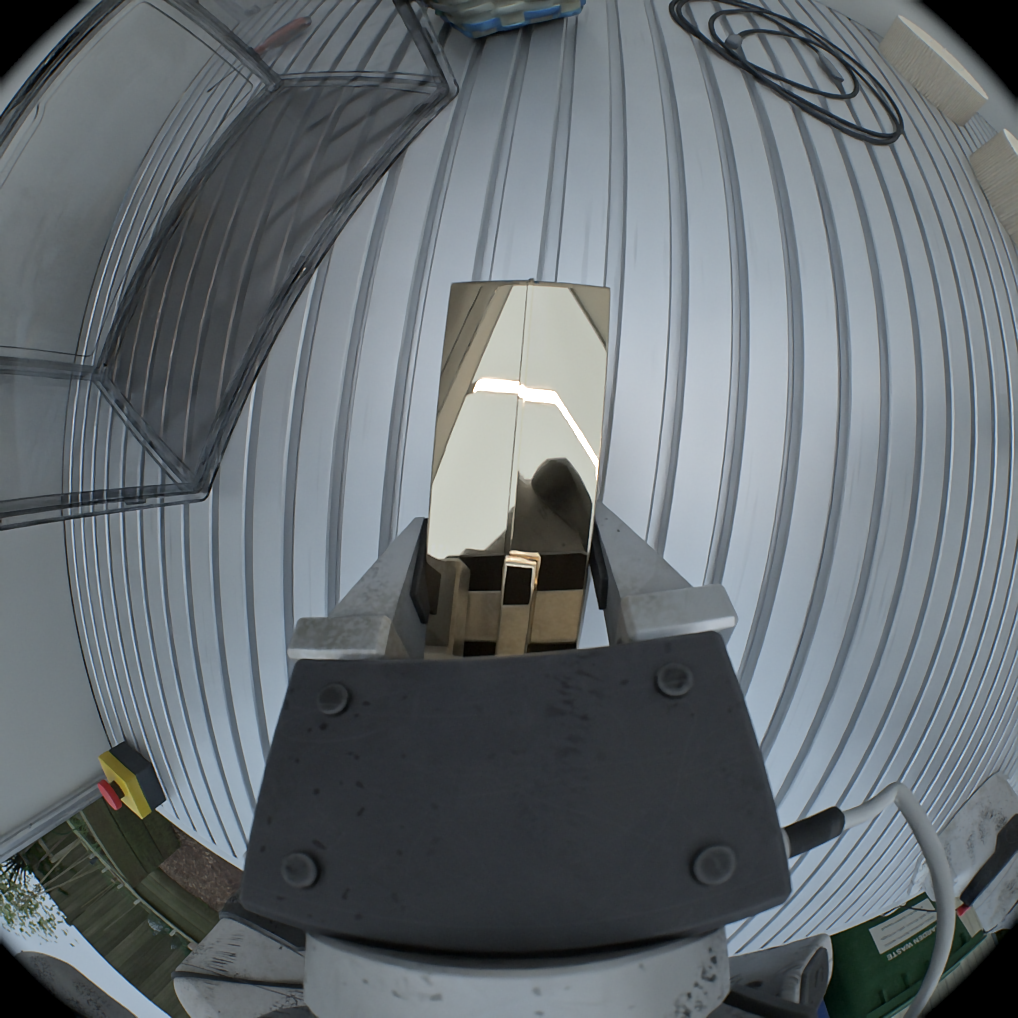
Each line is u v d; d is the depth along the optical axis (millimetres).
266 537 250
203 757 296
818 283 176
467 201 207
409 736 59
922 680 180
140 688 306
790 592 198
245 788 290
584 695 62
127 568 294
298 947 126
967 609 168
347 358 230
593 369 106
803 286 178
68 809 224
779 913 215
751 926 218
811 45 118
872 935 305
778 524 207
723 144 183
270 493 246
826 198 166
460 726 60
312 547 244
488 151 201
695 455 201
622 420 206
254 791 287
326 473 237
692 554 206
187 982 62
